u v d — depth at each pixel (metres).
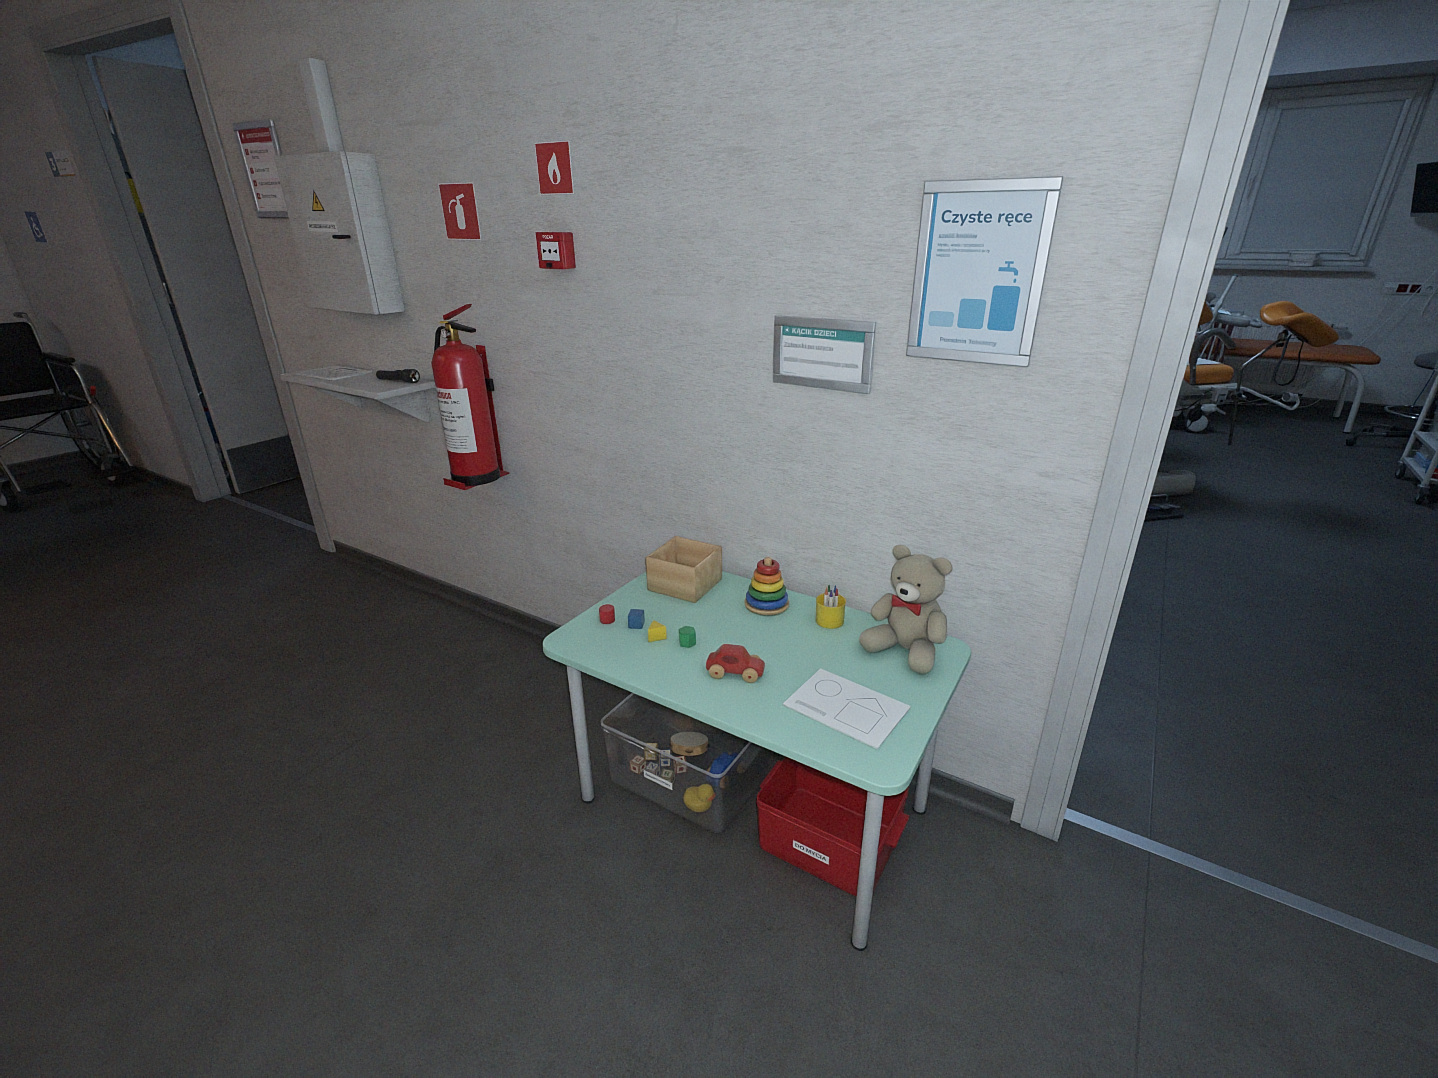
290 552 3.162
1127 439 1.297
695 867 1.621
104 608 2.713
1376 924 1.499
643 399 1.891
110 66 3.035
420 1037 1.291
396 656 2.407
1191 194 1.125
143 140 3.175
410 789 1.846
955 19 1.218
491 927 1.487
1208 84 1.070
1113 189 1.185
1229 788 1.848
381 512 2.826
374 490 2.794
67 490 3.888
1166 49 1.090
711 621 1.678
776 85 1.415
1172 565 3.030
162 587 2.865
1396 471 4.025
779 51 1.389
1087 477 1.368
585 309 1.886
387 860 1.643
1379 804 1.802
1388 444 4.629
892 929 1.481
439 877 1.600
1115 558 1.383
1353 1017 1.327
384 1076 1.234
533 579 2.447
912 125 1.311
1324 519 3.489
